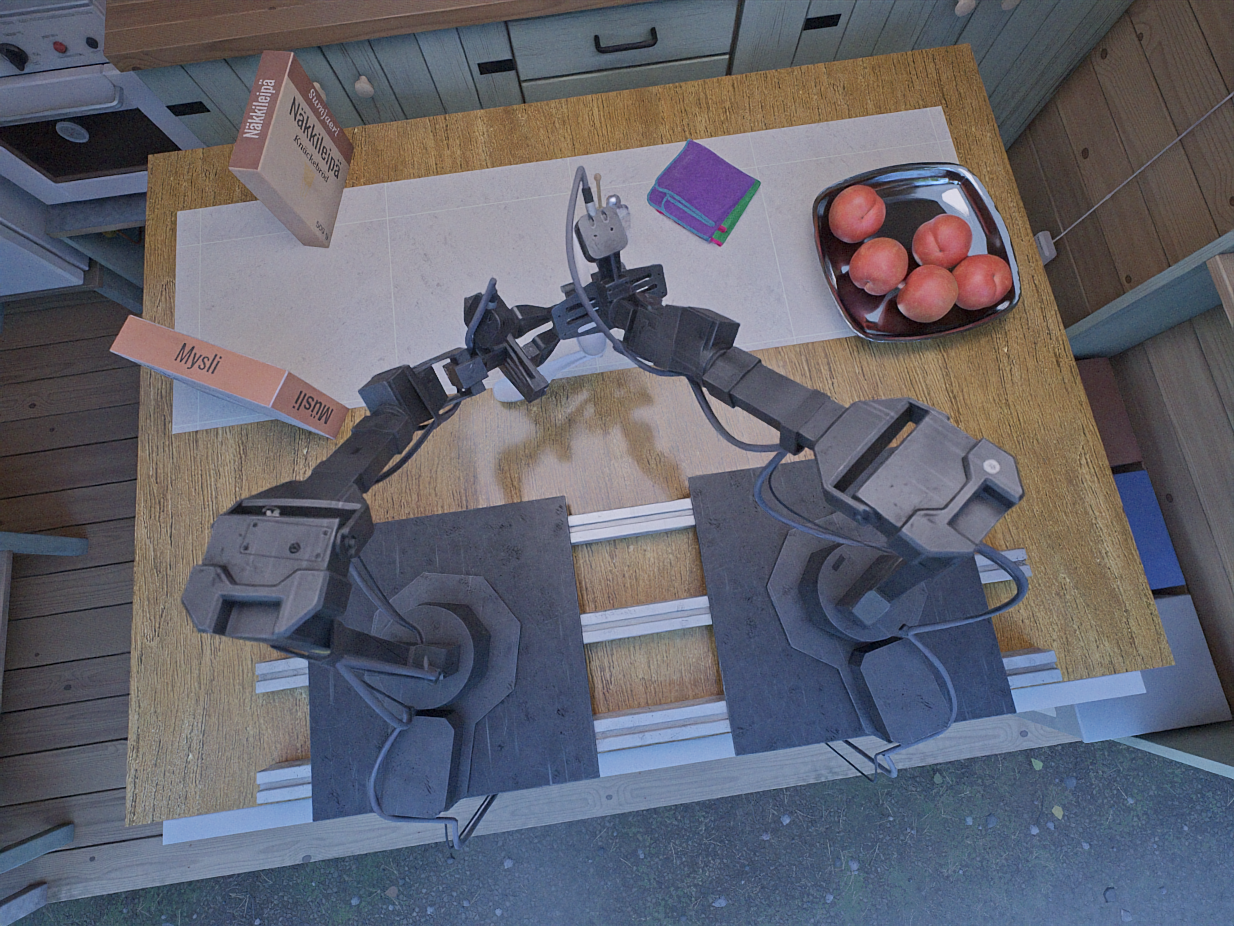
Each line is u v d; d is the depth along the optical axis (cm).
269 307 96.9
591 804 153.7
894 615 72.6
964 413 91.3
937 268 87.2
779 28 116.1
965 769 154.8
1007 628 84.3
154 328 77.9
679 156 100.5
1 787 156.9
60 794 156.3
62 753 158.4
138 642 85.9
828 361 93.4
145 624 86.4
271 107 82.7
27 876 152.2
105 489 173.9
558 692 79.1
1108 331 120.9
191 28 100.7
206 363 76.7
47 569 169.1
